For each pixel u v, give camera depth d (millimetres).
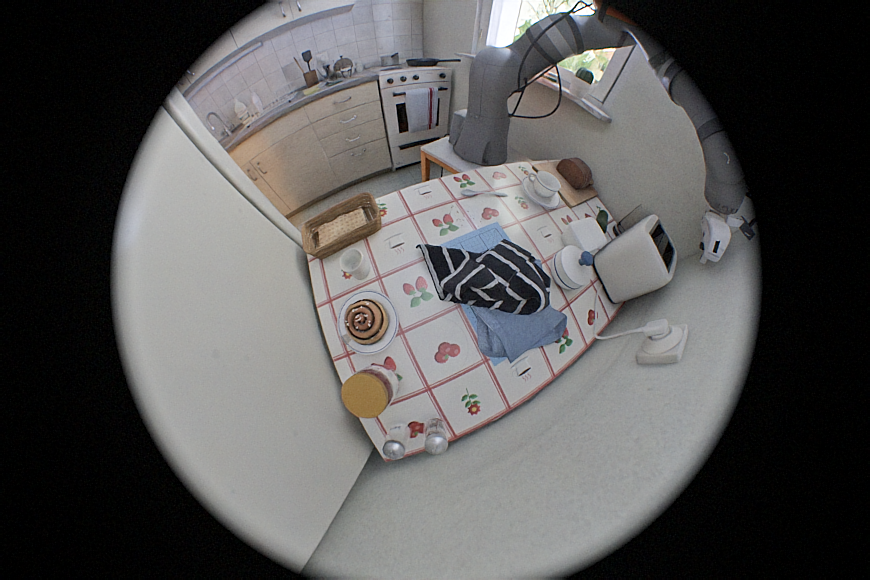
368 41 518
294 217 1289
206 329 83
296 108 542
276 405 134
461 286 305
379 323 294
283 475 73
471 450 227
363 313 295
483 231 394
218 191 120
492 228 397
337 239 329
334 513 77
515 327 314
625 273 276
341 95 621
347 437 220
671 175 178
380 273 358
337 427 216
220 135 473
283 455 94
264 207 248
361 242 380
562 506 55
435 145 645
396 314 320
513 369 305
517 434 217
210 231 109
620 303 350
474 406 282
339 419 235
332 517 70
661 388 88
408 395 287
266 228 247
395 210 409
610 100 227
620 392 148
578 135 421
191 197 72
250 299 169
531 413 254
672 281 224
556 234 406
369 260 367
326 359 309
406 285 352
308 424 164
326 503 83
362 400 200
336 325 322
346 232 331
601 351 285
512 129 698
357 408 195
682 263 219
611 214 468
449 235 390
